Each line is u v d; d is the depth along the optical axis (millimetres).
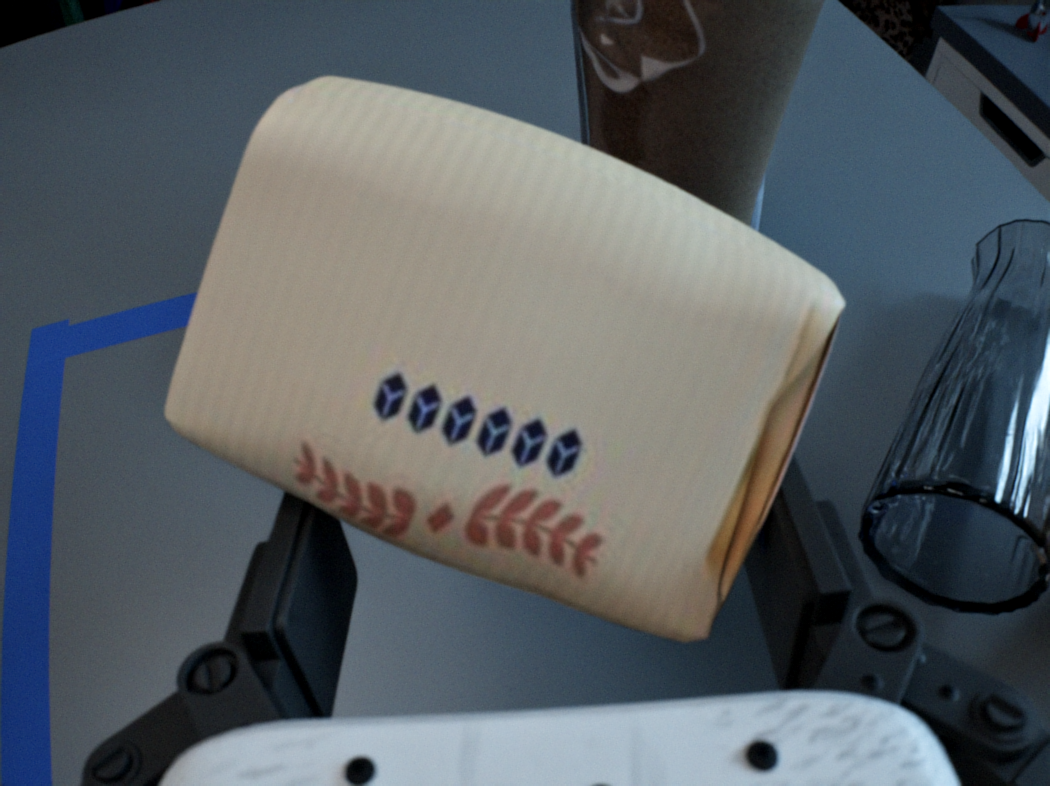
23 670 308
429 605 328
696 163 342
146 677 308
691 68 309
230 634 129
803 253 447
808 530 126
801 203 474
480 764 85
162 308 433
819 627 119
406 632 321
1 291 449
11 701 299
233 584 334
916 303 423
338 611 151
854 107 538
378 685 307
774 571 135
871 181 487
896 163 499
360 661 313
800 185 484
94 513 355
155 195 496
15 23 1270
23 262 463
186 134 536
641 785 81
